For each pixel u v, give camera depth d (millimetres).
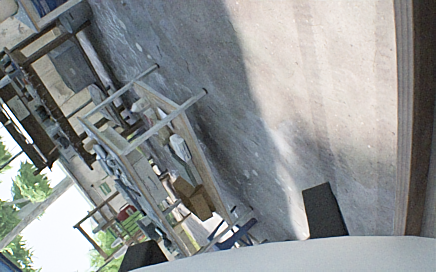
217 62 2641
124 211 3805
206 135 3693
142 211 3781
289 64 2052
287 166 2813
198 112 3481
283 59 2064
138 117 5266
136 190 3166
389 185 2014
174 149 3733
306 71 1979
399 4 333
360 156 2065
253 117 2744
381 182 2055
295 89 2152
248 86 2528
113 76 4916
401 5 332
